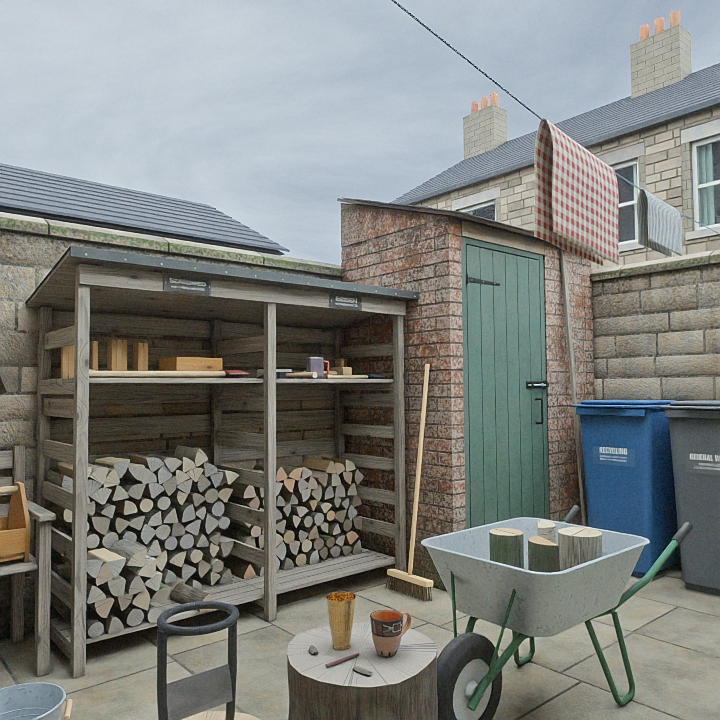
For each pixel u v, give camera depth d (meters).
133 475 2.881
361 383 3.843
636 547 2.132
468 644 1.931
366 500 3.898
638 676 2.382
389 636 1.624
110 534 2.806
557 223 1.520
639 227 2.032
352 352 3.937
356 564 3.505
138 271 2.609
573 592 1.942
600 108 15.304
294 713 1.588
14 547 2.432
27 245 2.917
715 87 10.760
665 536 3.659
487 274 3.654
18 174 7.385
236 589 3.080
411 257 3.648
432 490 3.479
